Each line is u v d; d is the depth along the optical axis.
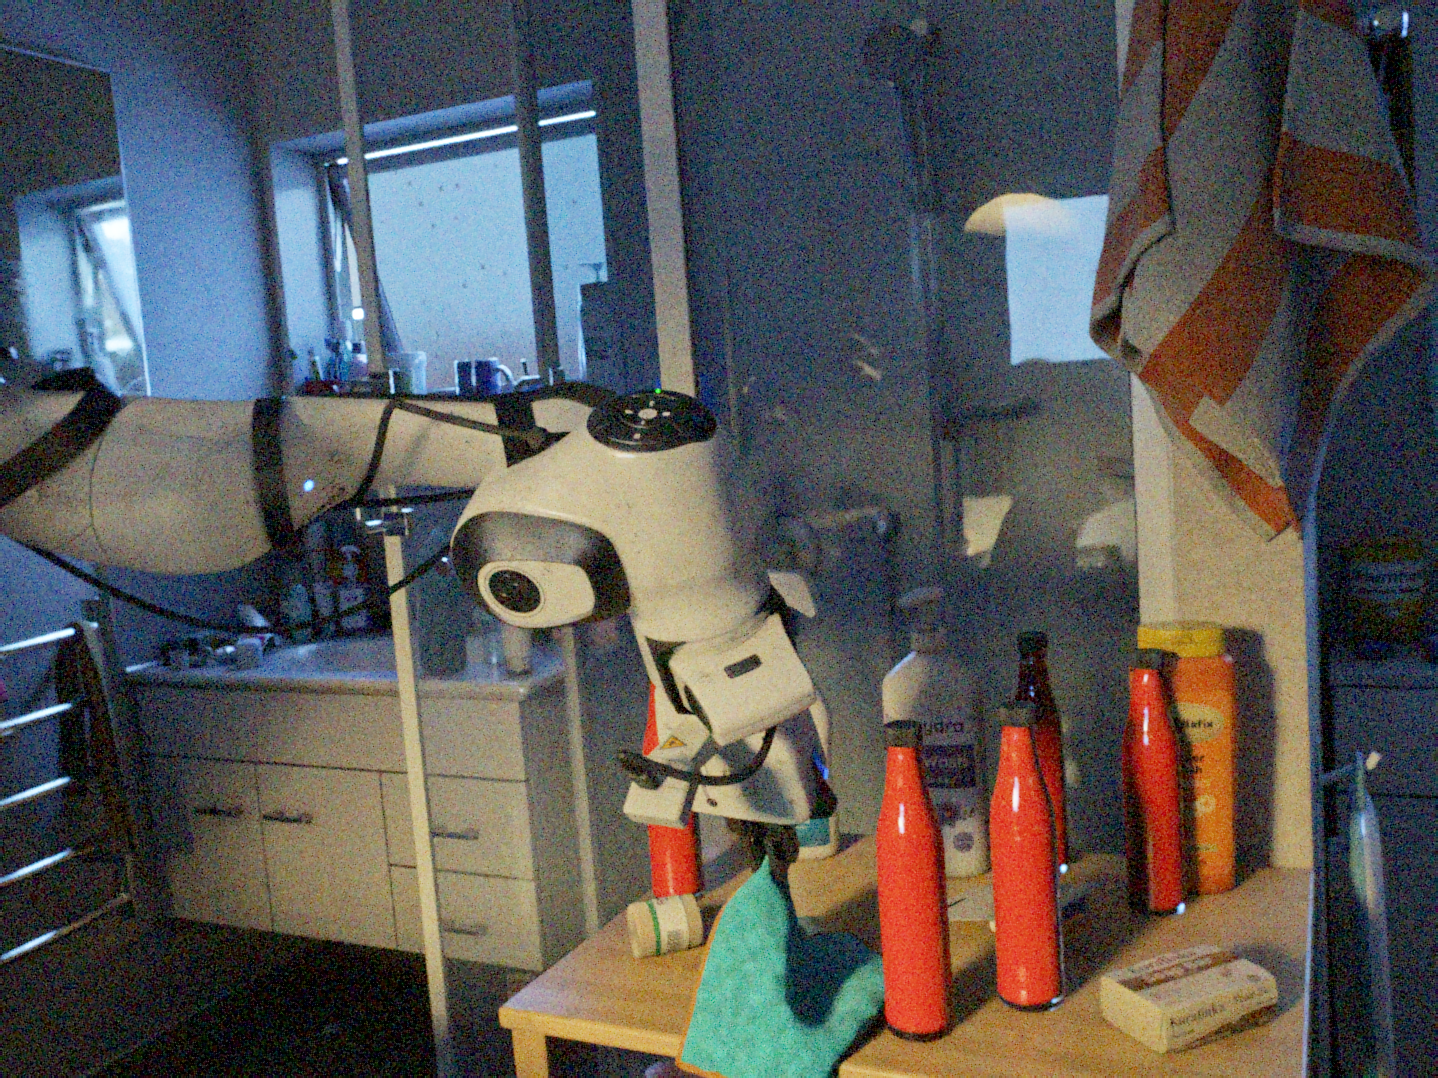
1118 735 2.126
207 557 0.783
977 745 1.086
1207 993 0.798
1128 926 0.976
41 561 2.273
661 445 0.689
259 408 0.800
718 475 0.706
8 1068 2.194
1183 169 0.954
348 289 2.932
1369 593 1.811
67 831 2.307
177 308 2.555
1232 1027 0.803
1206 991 0.801
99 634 2.260
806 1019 0.832
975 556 2.192
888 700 1.111
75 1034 2.311
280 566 2.774
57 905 2.285
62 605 2.309
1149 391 1.112
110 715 2.225
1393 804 1.711
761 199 2.279
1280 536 1.065
